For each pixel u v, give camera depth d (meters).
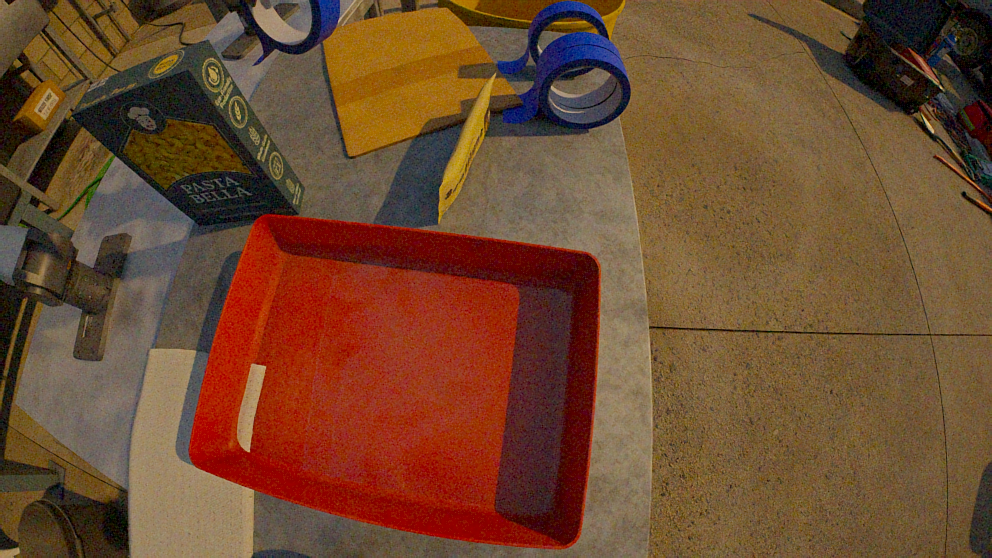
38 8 0.705
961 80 2.026
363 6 0.654
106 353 0.355
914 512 0.670
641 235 1.036
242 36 0.570
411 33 0.444
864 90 1.465
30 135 1.006
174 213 0.429
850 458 0.774
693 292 0.973
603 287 0.319
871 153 1.246
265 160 0.274
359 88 0.404
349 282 0.312
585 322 0.276
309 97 0.408
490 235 0.336
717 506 0.764
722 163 1.149
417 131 0.376
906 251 1.043
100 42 1.421
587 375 0.253
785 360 0.896
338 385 0.281
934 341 0.893
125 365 0.351
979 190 1.246
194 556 0.224
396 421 0.273
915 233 1.081
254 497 0.252
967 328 0.905
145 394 0.274
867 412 0.821
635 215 0.345
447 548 0.244
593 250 0.331
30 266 0.247
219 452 0.242
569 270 0.298
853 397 0.843
